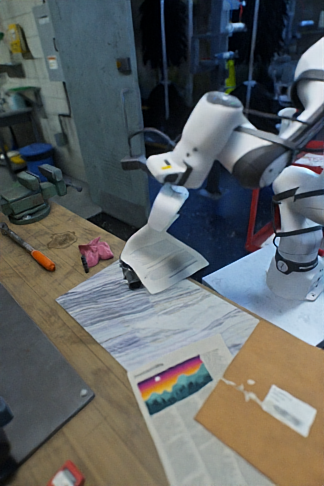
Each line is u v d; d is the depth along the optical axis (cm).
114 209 290.6
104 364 62.1
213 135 53.6
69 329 70.8
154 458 47.3
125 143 231.2
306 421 49.0
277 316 87.0
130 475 45.7
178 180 59.3
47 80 338.5
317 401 51.4
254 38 357.9
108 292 80.0
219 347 62.5
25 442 49.9
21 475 46.9
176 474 45.2
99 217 302.1
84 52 217.5
